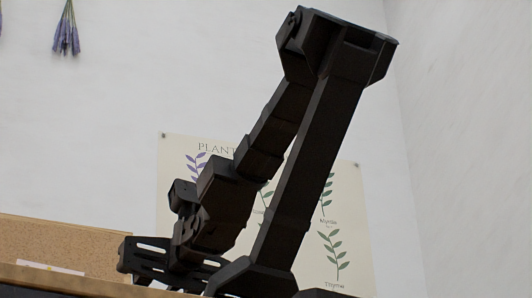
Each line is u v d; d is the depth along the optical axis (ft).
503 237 6.558
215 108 8.036
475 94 7.301
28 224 6.813
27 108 7.465
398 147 8.390
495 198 6.755
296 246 3.385
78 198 7.120
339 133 3.300
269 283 3.378
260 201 7.590
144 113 7.783
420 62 8.396
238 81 8.293
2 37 7.813
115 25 8.262
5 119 7.341
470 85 7.405
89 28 8.153
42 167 7.185
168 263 4.198
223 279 3.350
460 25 7.734
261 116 3.650
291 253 3.388
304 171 3.306
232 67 8.371
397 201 8.020
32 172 7.132
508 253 6.457
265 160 3.697
